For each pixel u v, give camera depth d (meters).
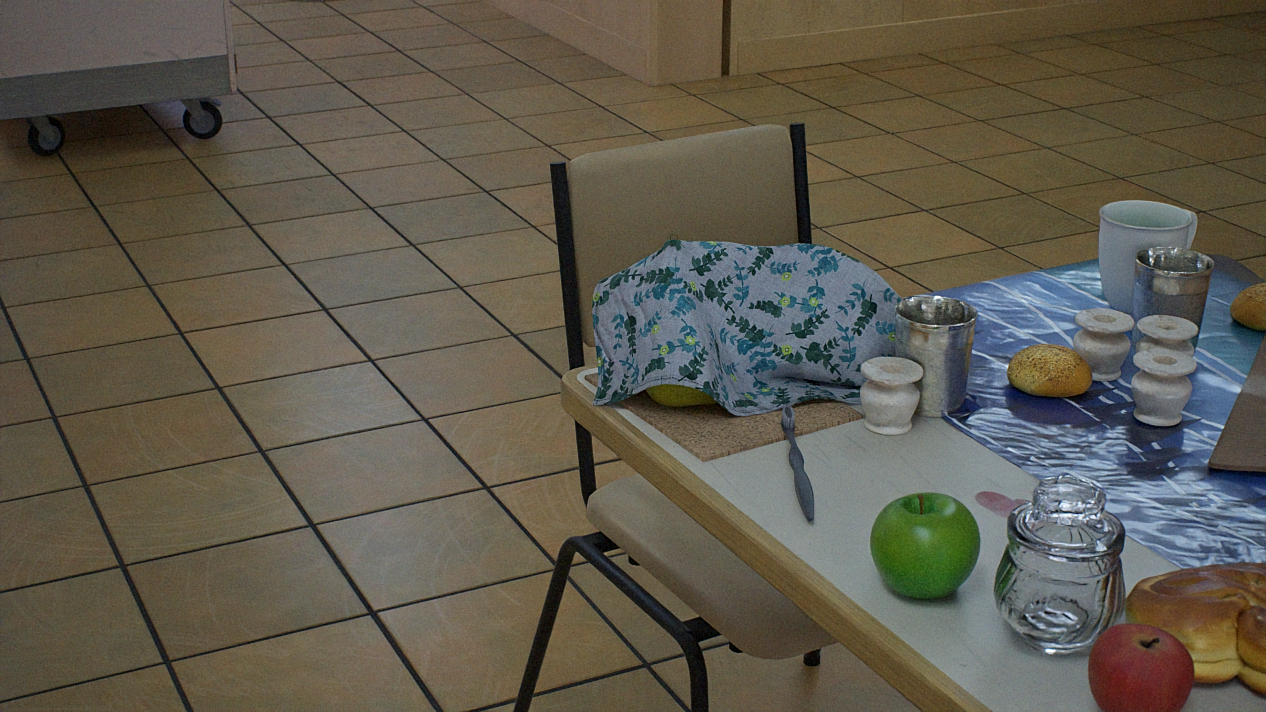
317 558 2.890
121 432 3.319
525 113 5.341
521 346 3.699
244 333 3.761
